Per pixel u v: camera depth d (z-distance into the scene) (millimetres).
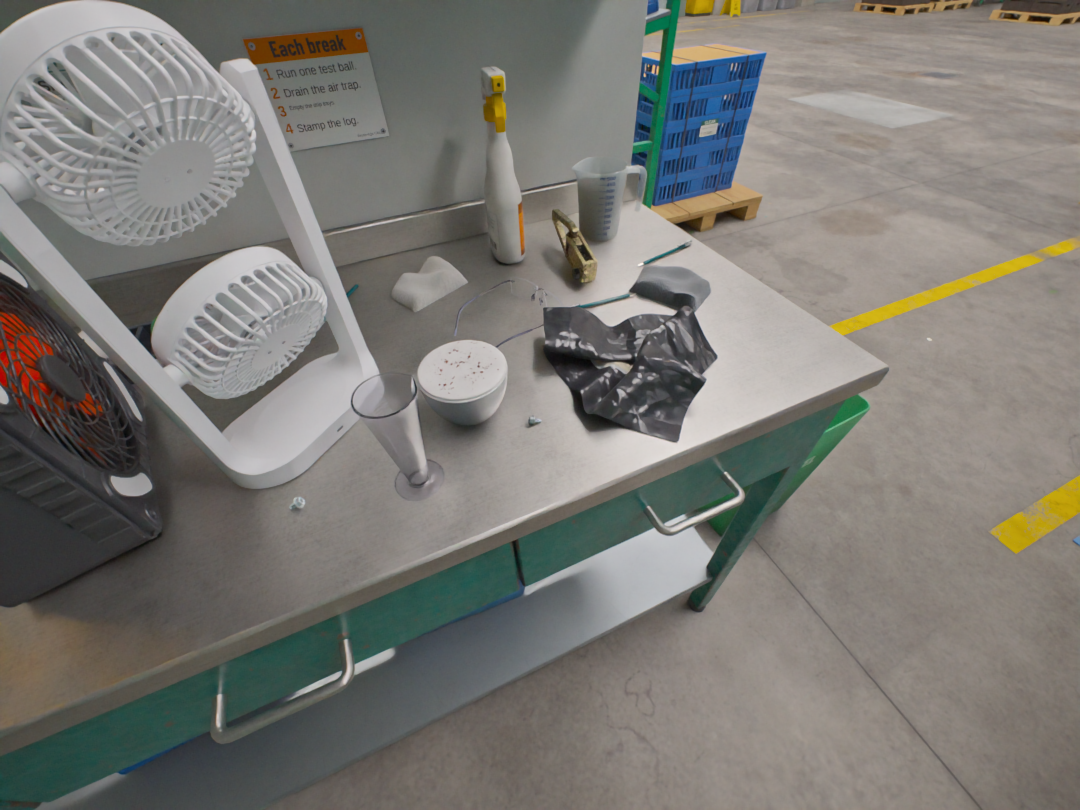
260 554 409
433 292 689
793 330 614
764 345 593
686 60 2267
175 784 818
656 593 1032
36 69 235
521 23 658
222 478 471
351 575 393
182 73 269
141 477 433
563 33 689
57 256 280
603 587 1045
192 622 369
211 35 539
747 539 910
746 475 621
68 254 619
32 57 234
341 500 447
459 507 437
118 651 355
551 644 964
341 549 410
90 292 300
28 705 331
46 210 580
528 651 956
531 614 1008
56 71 259
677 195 2727
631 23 718
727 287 694
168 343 361
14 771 369
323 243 449
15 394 326
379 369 585
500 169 669
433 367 480
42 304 436
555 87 735
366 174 706
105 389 471
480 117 719
